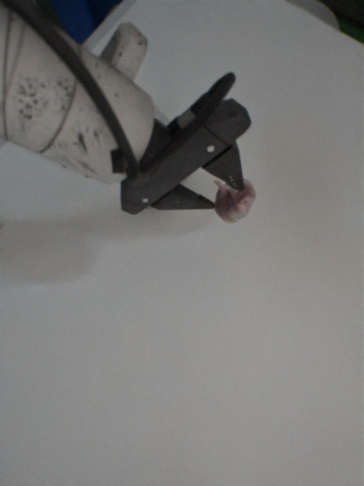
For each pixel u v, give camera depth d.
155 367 0.484
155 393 0.476
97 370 0.483
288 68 0.596
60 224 0.532
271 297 0.506
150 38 0.610
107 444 0.461
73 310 0.502
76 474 0.453
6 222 0.532
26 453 0.459
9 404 0.473
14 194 0.543
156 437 0.463
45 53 0.122
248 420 0.468
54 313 0.501
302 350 0.489
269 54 0.602
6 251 0.522
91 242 0.525
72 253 0.521
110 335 0.494
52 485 0.450
